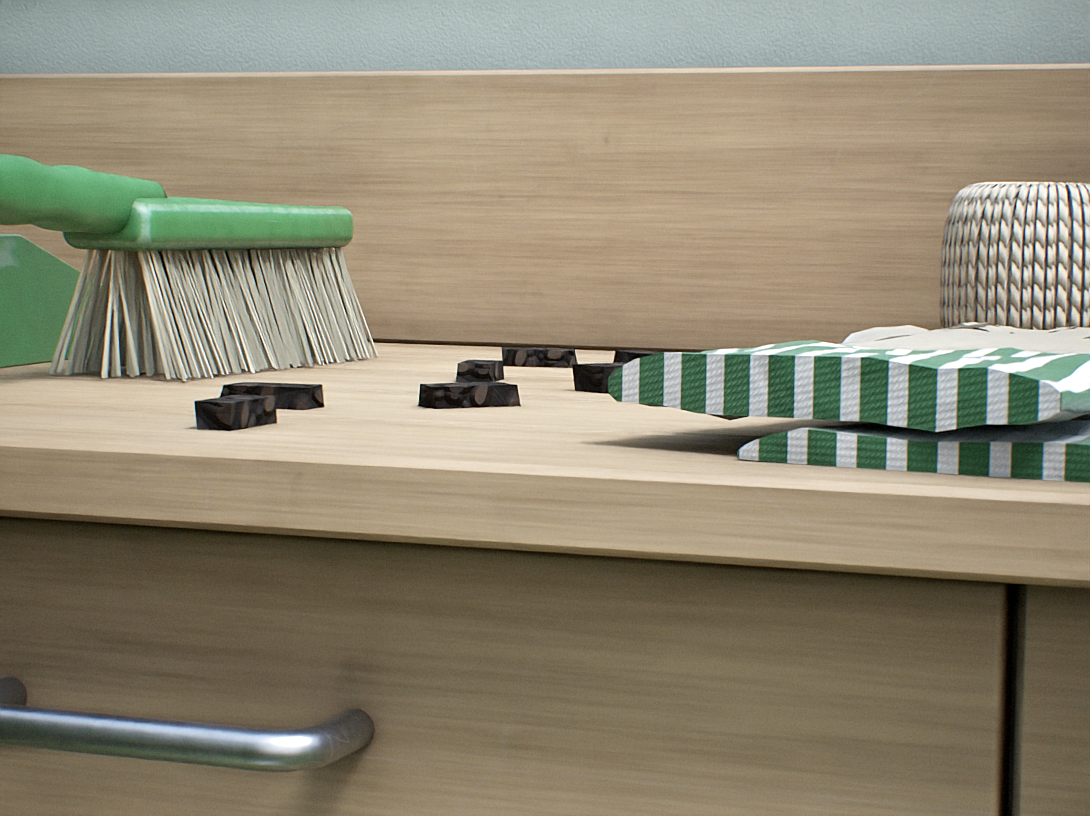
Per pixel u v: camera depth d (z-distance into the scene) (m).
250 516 0.546
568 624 0.546
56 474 0.564
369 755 0.567
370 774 0.567
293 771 0.575
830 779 0.527
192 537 0.580
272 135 1.023
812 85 0.937
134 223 0.754
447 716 0.559
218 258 0.814
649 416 0.655
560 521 0.519
